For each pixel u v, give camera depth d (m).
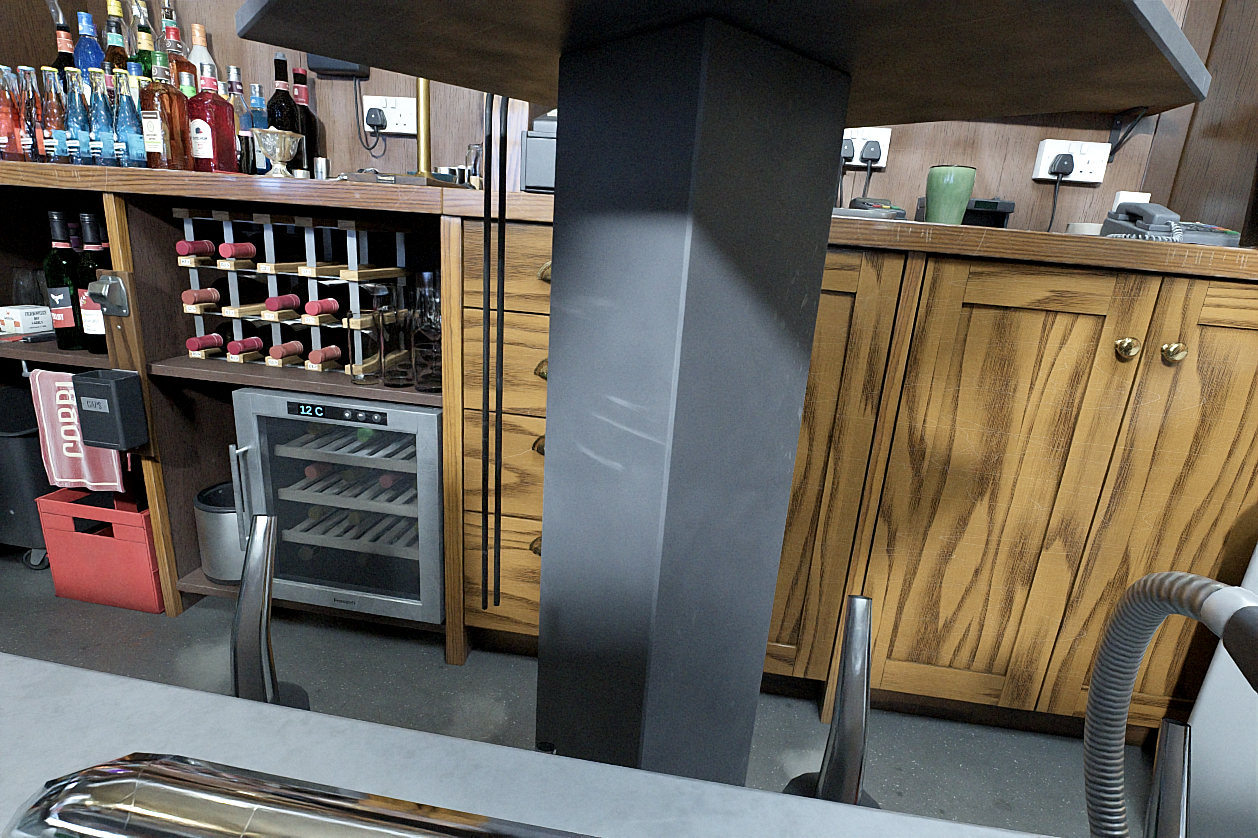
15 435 1.441
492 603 1.349
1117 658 0.369
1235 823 0.952
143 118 1.350
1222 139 1.325
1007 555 1.176
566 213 0.310
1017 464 1.129
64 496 1.512
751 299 0.285
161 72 1.339
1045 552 1.156
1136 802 1.168
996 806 1.140
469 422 1.244
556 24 0.255
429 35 0.282
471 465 1.269
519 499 1.274
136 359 1.291
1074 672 1.211
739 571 0.336
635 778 0.097
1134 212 1.232
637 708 0.317
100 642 1.378
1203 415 1.063
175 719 0.101
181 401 1.440
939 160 1.519
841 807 0.095
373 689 1.312
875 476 1.161
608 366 0.300
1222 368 1.040
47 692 0.104
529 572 1.316
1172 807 0.153
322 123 1.697
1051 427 1.104
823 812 0.094
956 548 1.186
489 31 0.270
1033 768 1.234
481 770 0.097
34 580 1.579
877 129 1.488
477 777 0.095
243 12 0.289
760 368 0.302
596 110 0.283
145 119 1.349
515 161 1.345
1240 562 1.120
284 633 1.464
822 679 1.290
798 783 0.171
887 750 1.256
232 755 0.095
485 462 0.498
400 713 1.254
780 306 0.300
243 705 0.105
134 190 1.194
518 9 0.241
